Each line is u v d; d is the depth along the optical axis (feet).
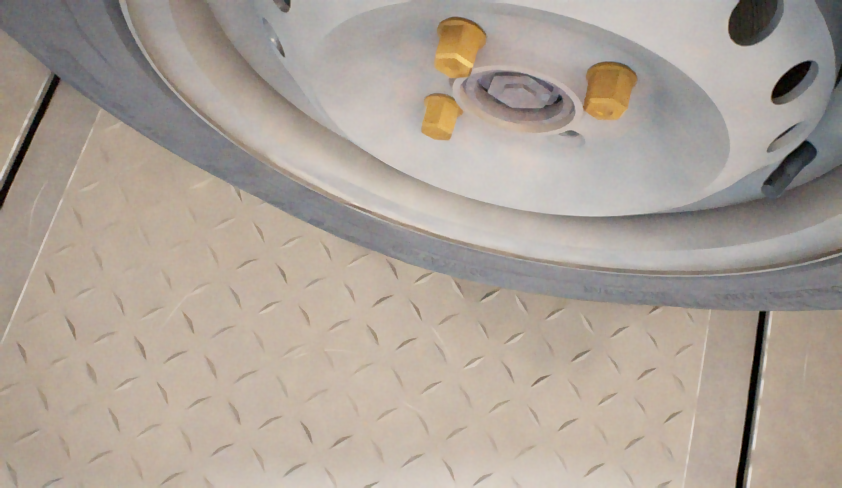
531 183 1.278
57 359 1.704
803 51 0.763
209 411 1.712
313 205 1.565
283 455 1.704
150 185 1.846
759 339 2.323
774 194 1.046
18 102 1.864
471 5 0.752
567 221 1.509
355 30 0.870
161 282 1.783
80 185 1.826
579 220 1.499
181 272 1.795
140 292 1.770
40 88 1.881
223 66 1.158
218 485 1.669
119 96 1.194
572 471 1.766
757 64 0.758
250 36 1.186
